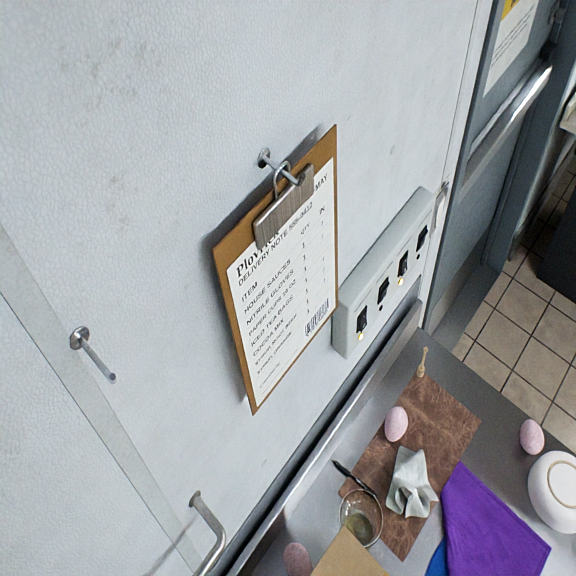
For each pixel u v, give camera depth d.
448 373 1.425
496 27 1.037
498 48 1.467
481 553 1.187
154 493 0.736
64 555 0.627
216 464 0.871
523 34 1.606
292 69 0.583
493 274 2.688
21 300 0.421
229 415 0.832
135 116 0.437
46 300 0.442
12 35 0.333
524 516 1.227
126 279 0.512
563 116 2.121
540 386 2.363
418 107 0.920
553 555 1.182
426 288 1.558
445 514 1.223
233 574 1.097
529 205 2.587
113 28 0.387
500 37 1.440
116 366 0.556
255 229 0.596
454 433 1.335
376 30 0.693
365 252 1.014
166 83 0.449
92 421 0.558
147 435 0.662
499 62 1.530
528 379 2.383
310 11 0.565
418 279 1.416
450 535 1.199
